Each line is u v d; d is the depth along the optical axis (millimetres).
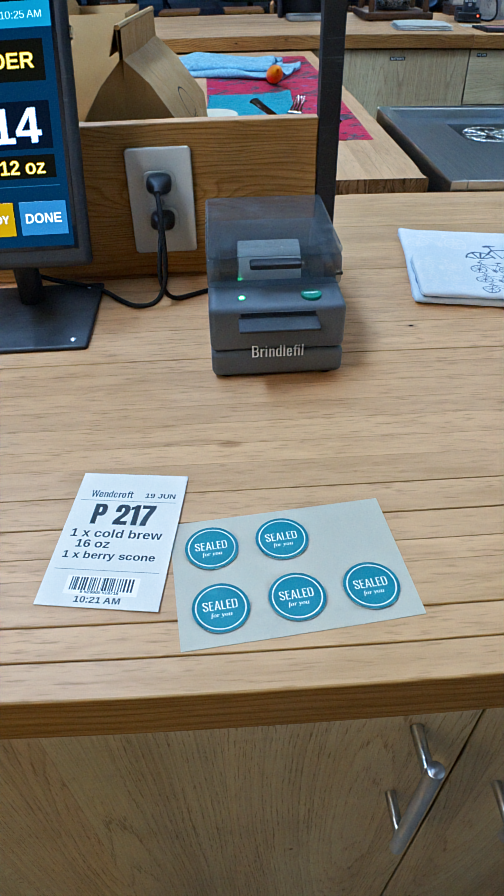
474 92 2171
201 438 498
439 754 460
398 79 2133
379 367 571
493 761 479
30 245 566
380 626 364
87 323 631
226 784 474
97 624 369
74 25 1090
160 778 459
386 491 449
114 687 338
